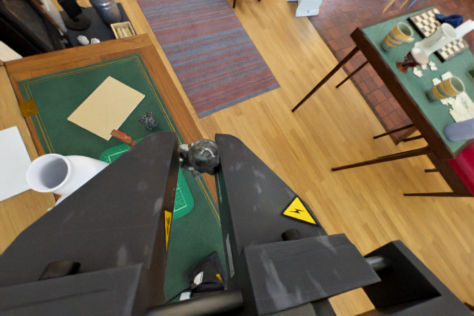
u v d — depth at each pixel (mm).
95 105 402
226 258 61
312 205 1278
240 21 1597
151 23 1378
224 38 1498
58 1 1046
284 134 1384
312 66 1648
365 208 1369
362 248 1275
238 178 67
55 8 1196
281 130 1388
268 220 53
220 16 1554
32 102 377
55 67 407
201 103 1291
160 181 59
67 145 370
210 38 1466
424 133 730
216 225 394
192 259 366
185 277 351
